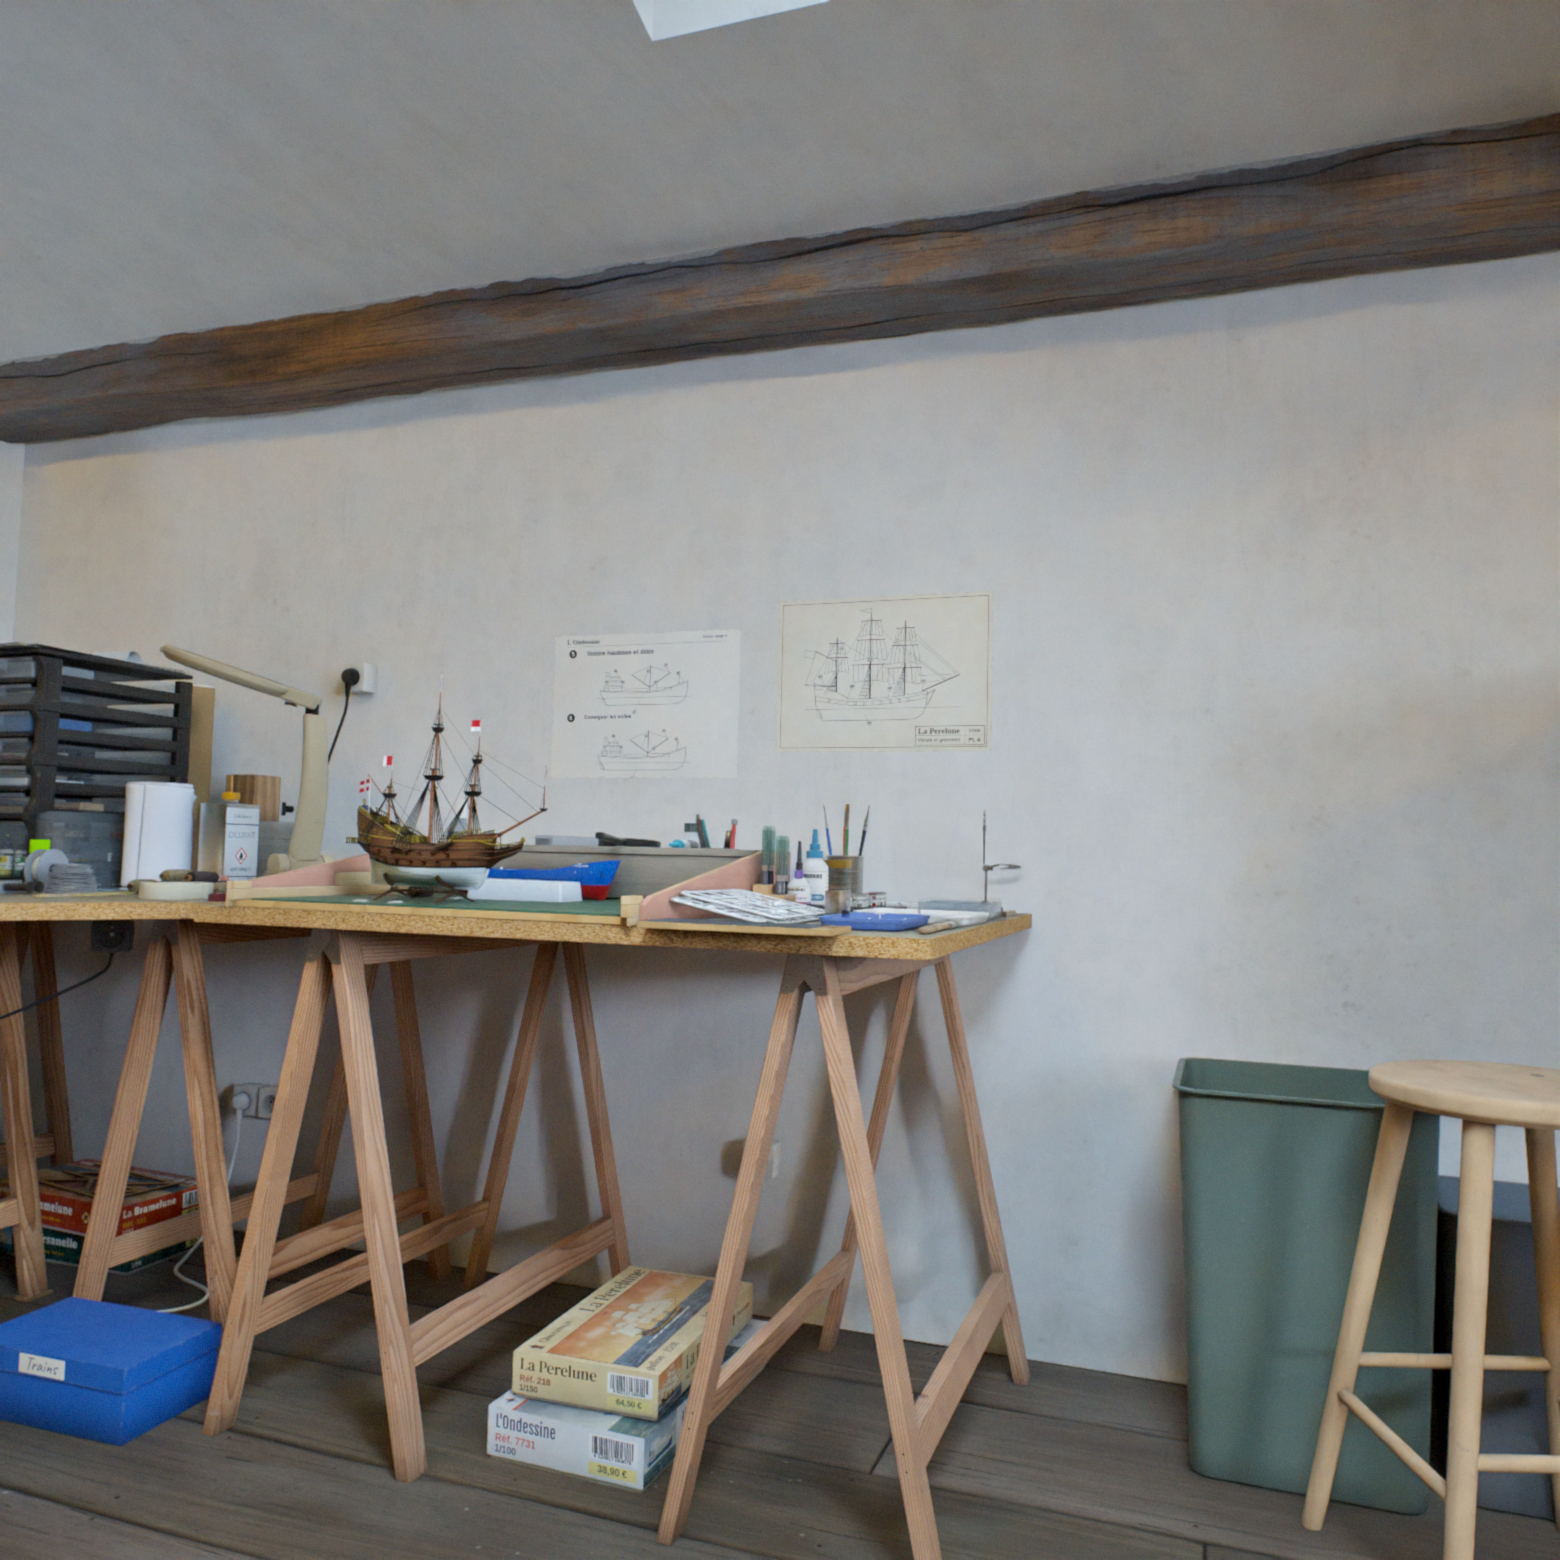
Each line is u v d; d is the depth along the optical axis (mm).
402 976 2566
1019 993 2199
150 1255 2511
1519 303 1997
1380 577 2041
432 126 2079
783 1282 2314
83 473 3076
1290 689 2078
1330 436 2082
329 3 1876
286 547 2839
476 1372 2043
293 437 2853
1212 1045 2083
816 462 2400
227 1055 2801
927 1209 2230
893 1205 2252
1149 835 2140
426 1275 2501
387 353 2517
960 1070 2112
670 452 2512
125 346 2762
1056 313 2257
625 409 2555
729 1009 2388
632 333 2364
